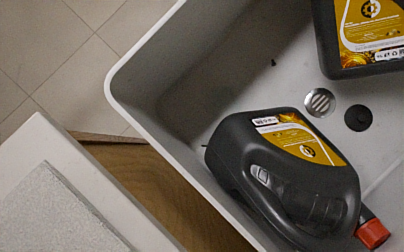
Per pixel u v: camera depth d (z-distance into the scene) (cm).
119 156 70.6
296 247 60.5
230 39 86.3
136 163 78.8
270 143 65.6
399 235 66.8
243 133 66.5
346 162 68.8
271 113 72.7
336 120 85.6
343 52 72.9
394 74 86.0
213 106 85.7
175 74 80.5
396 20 68.6
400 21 68.5
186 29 64.5
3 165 48.9
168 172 108.0
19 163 48.9
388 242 67.5
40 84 141.1
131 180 62.4
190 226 70.7
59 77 141.3
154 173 86.8
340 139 85.5
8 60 141.5
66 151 49.0
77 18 142.1
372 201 81.3
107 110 140.8
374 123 85.6
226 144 67.7
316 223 65.5
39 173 47.2
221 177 69.8
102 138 68.0
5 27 141.9
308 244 59.7
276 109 74.5
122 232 48.6
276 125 70.6
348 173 66.7
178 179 113.3
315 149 68.9
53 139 49.1
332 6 70.0
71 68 141.4
